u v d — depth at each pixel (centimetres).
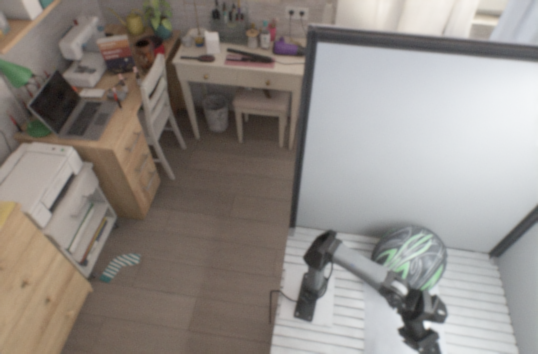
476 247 156.0
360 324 138.8
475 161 118.1
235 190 269.7
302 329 138.7
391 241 135.1
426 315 96.1
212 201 263.4
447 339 135.8
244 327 209.2
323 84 104.5
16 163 189.9
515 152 112.6
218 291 222.2
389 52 93.8
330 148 124.0
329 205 149.5
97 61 230.6
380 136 116.3
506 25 211.2
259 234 246.9
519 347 133.2
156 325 209.4
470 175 123.3
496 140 110.2
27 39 204.0
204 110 294.1
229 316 213.0
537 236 131.2
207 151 293.6
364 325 138.6
